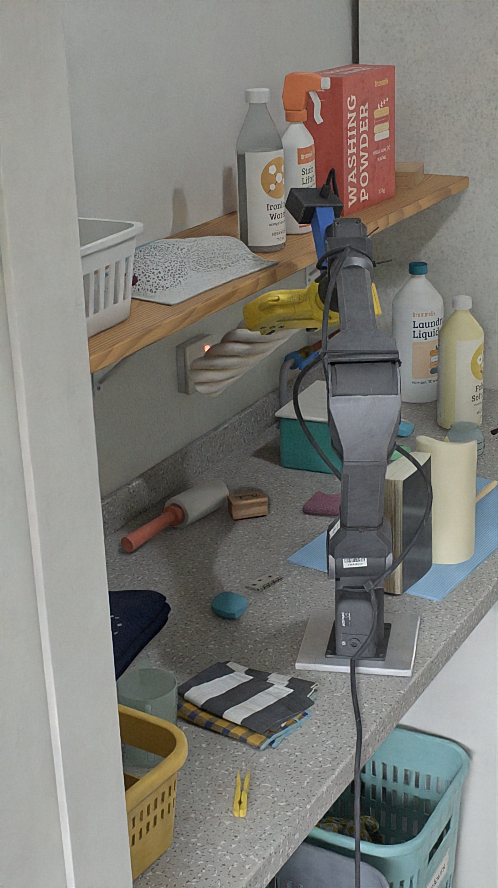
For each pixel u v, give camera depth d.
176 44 2.138
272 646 1.806
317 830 2.073
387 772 2.355
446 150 2.631
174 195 2.199
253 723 1.602
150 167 2.127
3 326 0.946
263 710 1.629
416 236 2.723
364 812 2.402
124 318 1.729
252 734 1.595
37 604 1.031
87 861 1.133
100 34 1.962
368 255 1.727
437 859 2.182
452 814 2.215
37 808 1.071
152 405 2.236
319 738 1.600
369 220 2.255
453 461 1.943
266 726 1.595
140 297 1.827
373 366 1.544
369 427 1.541
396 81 2.634
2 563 0.985
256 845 1.419
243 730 1.604
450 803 2.185
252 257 2.037
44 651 1.044
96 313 1.664
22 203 0.931
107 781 1.142
